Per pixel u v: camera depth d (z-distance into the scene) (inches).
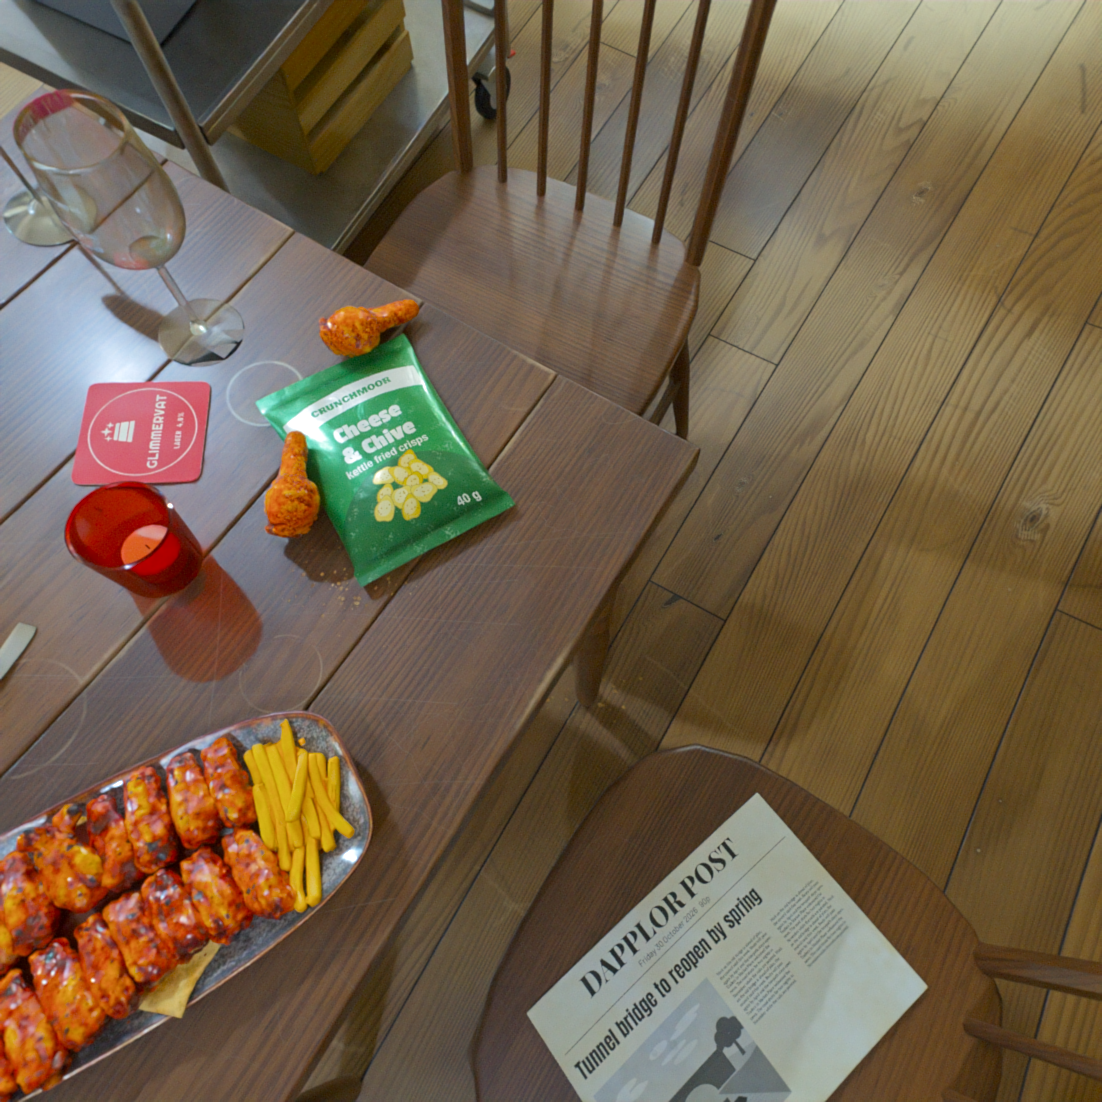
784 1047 31.52
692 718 53.99
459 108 45.22
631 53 76.54
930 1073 31.50
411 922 49.76
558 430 28.91
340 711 25.26
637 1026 31.75
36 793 24.59
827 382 63.56
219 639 26.19
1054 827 51.56
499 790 52.43
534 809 51.97
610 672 55.19
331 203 60.25
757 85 74.87
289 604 26.59
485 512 27.35
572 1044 31.57
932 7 77.45
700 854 33.88
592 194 47.43
